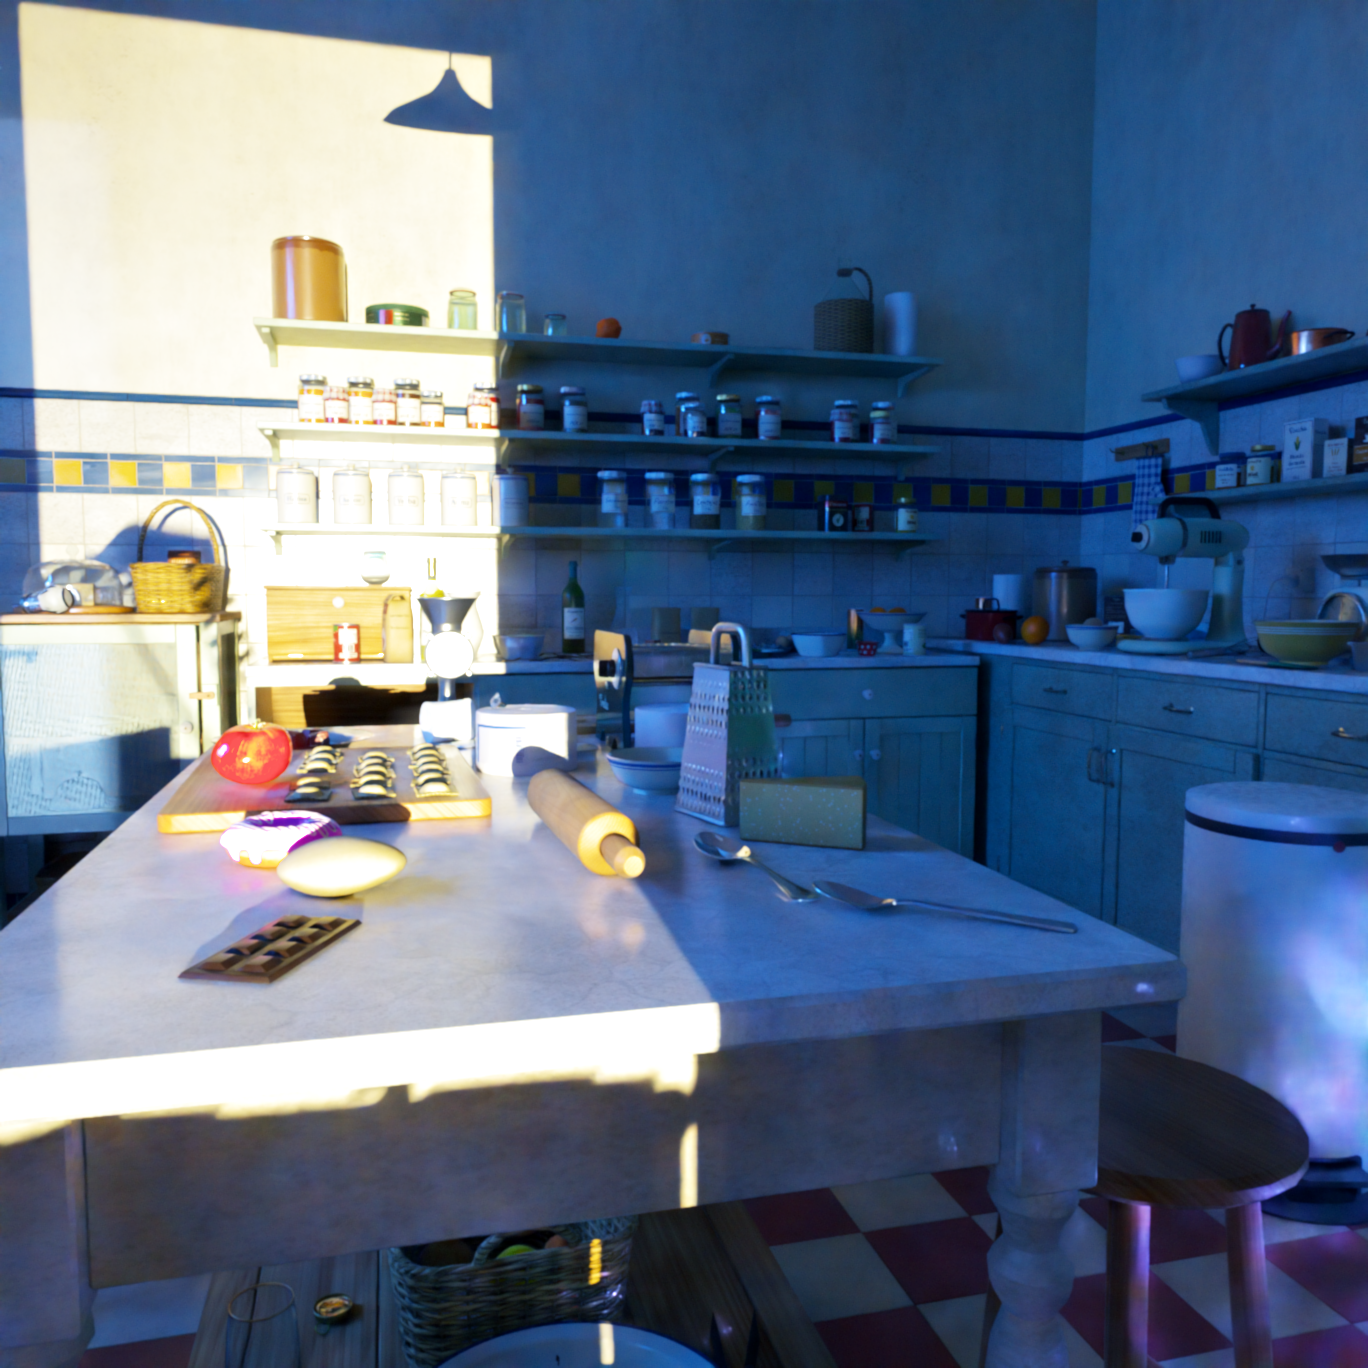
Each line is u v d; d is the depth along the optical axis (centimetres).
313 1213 68.9
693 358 369.3
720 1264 146.7
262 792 127.3
